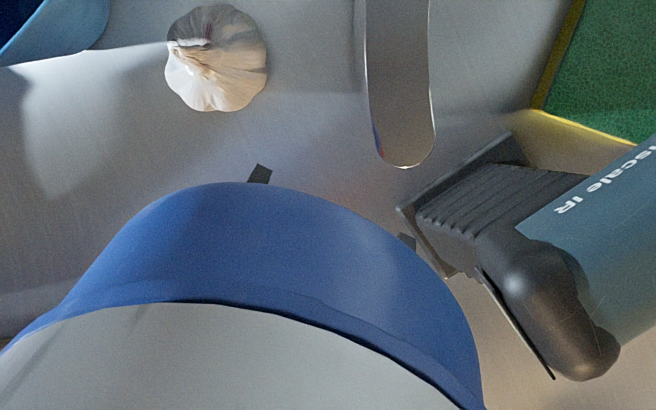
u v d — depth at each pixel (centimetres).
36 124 35.3
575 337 18.8
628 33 31.3
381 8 22.7
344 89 34.4
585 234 19.0
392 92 23.5
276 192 11.9
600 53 31.5
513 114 34.4
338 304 9.6
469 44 33.9
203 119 34.9
